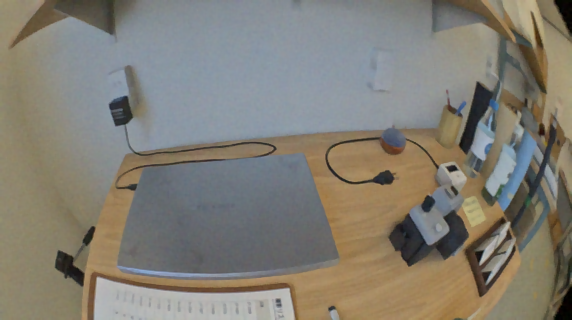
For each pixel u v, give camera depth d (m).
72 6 0.139
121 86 0.364
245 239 0.290
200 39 0.369
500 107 0.308
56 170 0.481
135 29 0.322
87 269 0.235
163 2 0.302
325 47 0.407
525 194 0.448
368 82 0.458
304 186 0.362
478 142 0.333
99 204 0.599
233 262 0.263
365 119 0.526
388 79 0.429
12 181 0.241
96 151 0.476
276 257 0.268
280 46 0.400
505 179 0.241
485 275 0.176
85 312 0.167
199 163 0.410
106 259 0.262
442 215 0.236
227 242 0.286
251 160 0.414
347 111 0.507
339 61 0.428
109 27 0.288
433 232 0.215
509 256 0.166
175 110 0.453
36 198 0.385
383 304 0.217
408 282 0.234
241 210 0.328
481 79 0.453
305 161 0.408
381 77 0.425
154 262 0.253
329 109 0.499
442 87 0.478
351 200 0.364
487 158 0.397
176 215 0.319
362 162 0.437
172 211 0.324
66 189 0.538
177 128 0.481
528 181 1.094
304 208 0.328
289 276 0.268
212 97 0.449
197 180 0.377
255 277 0.262
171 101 0.439
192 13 0.332
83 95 0.373
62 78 0.321
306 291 0.249
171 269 0.248
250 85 0.444
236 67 0.417
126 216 0.337
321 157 0.452
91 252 0.264
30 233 0.298
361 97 0.487
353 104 0.496
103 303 0.194
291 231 0.299
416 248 0.238
